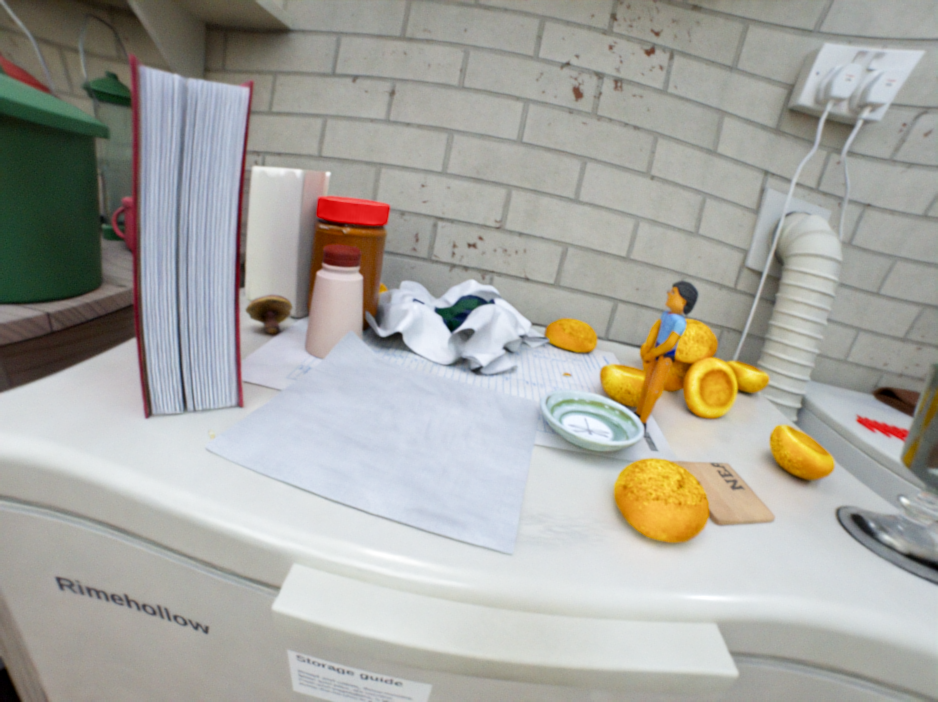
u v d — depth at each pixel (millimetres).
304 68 656
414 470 300
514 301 781
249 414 321
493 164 699
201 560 240
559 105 654
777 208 661
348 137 698
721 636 214
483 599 223
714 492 326
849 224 664
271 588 252
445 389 426
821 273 567
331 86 666
